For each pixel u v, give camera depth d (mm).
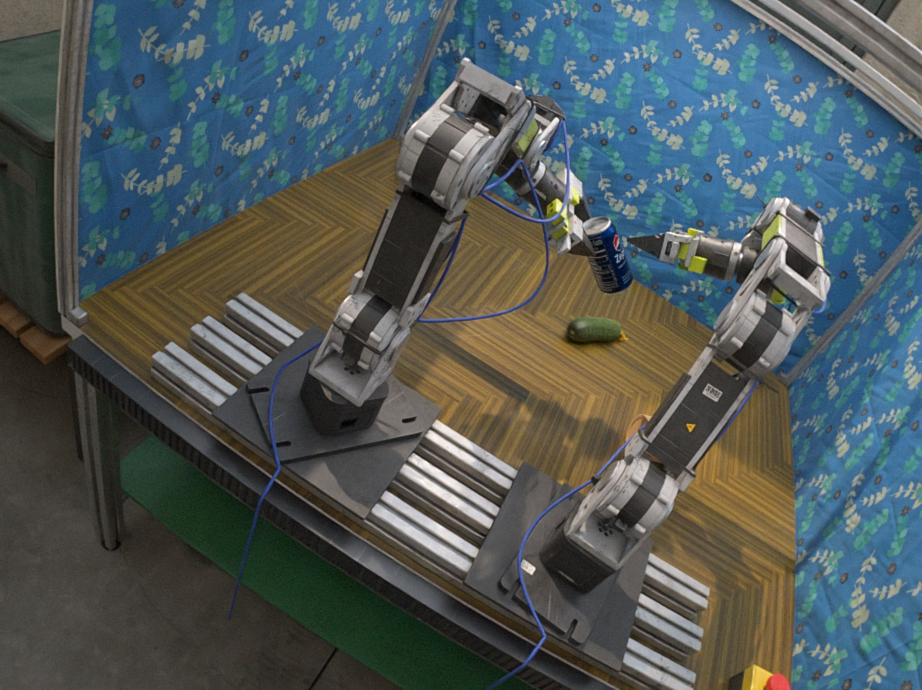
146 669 1087
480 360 1063
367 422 777
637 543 675
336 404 714
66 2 502
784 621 888
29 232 892
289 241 1092
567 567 720
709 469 1098
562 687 696
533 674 707
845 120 1124
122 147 715
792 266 707
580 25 1261
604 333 1224
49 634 1042
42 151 782
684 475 669
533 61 1345
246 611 1273
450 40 1392
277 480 747
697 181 1337
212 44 751
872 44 290
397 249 646
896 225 1178
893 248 1205
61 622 1072
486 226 1413
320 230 1152
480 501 795
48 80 874
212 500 1187
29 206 857
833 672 723
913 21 1146
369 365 698
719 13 1128
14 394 1379
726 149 1272
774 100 1172
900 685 592
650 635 764
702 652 790
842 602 806
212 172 941
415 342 1031
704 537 963
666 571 827
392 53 1265
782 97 1162
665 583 809
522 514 798
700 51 1187
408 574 727
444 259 670
